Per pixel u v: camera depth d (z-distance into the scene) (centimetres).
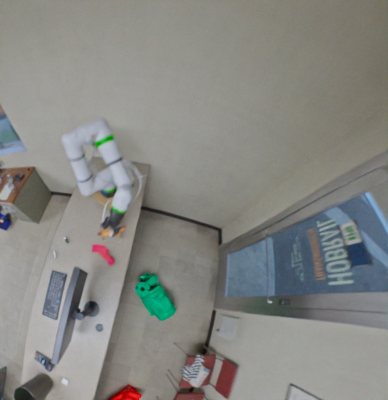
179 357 161.2
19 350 159.5
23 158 148.6
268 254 97.1
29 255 203.6
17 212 177.4
